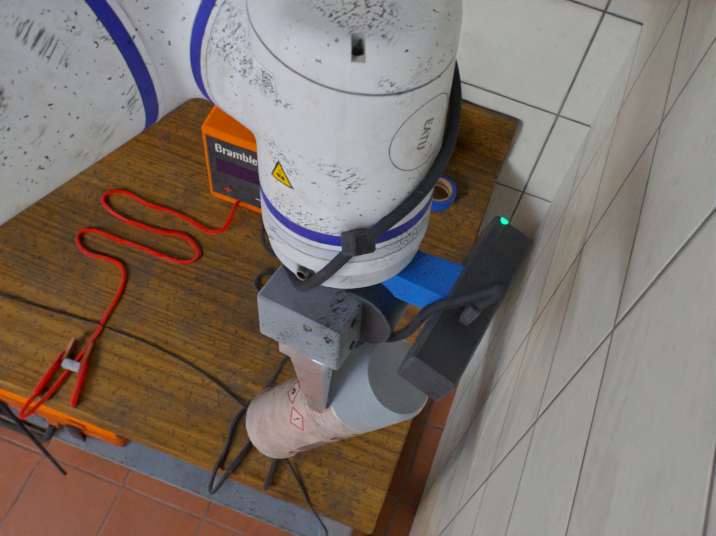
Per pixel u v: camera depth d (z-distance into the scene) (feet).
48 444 6.100
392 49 1.114
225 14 1.257
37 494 5.918
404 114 1.204
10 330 3.484
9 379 3.380
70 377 3.412
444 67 1.201
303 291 1.505
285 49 1.127
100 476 6.028
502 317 4.865
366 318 1.642
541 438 2.243
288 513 5.506
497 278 1.604
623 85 3.221
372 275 1.512
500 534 2.333
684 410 1.206
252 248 3.806
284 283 1.619
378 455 3.393
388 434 3.442
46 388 3.379
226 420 3.396
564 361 2.320
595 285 2.270
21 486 5.933
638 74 2.922
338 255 1.387
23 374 3.397
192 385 3.453
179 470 5.566
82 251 3.686
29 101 1.189
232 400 3.440
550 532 1.751
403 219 1.410
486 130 4.053
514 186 4.445
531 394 2.699
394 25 1.129
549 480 1.948
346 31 1.113
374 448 3.406
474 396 4.808
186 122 4.118
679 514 1.082
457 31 1.188
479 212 4.045
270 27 1.133
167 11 1.293
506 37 3.605
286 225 1.427
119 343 3.509
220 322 3.607
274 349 3.573
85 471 6.033
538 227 4.659
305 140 1.237
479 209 4.054
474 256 1.608
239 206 3.910
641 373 1.501
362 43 1.125
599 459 1.573
